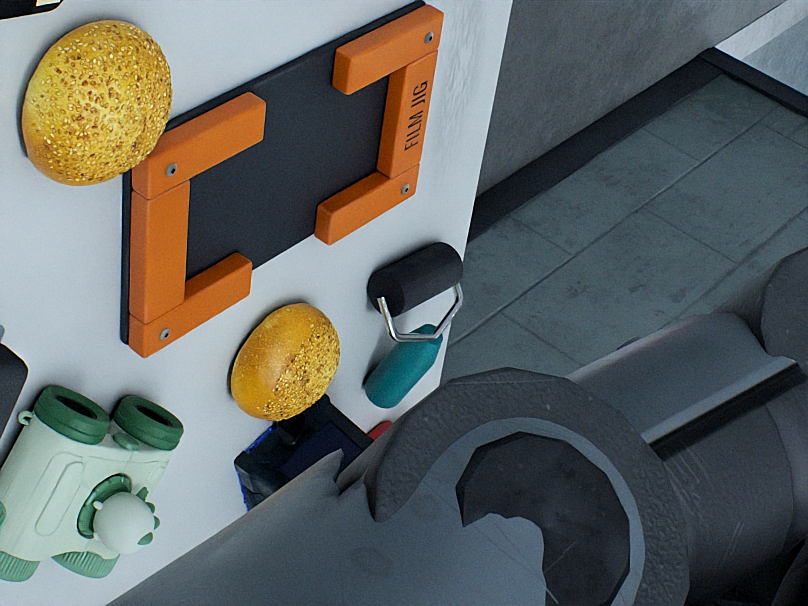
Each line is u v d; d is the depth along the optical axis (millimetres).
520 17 2717
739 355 114
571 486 99
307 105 796
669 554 101
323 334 881
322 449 935
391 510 95
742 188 3085
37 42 628
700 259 2884
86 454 735
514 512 97
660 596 99
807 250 121
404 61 824
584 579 96
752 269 2883
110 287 749
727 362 113
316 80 791
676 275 2836
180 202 727
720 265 2878
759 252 2927
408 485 96
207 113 728
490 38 926
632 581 99
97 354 767
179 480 892
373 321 987
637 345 116
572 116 3091
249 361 860
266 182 801
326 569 90
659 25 3210
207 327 835
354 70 790
